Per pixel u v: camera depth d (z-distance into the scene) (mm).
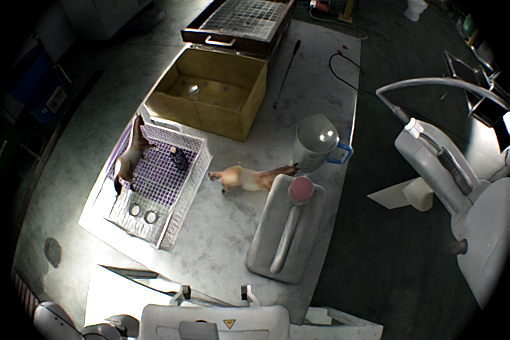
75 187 1583
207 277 586
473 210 111
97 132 1785
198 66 789
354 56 917
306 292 569
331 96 817
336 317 983
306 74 859
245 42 707
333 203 664
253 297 310
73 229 1446
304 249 401
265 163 713
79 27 2021
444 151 126
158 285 1195
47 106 1742
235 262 603
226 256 609
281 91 811
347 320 861
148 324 247
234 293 570
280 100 806
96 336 403
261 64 696
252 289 575
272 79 846
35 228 1422
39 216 1468
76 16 1834
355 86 841
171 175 696
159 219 643
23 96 1391
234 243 623
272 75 854
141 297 664
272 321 264
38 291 1196
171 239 625
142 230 633
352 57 913
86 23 1949
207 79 842
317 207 430
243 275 590
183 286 325
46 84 1605
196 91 808
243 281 583
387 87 140
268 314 274
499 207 84
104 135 1769
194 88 825
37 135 1797
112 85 2005
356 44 957
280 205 432
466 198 144
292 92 821
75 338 316
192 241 624
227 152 728
